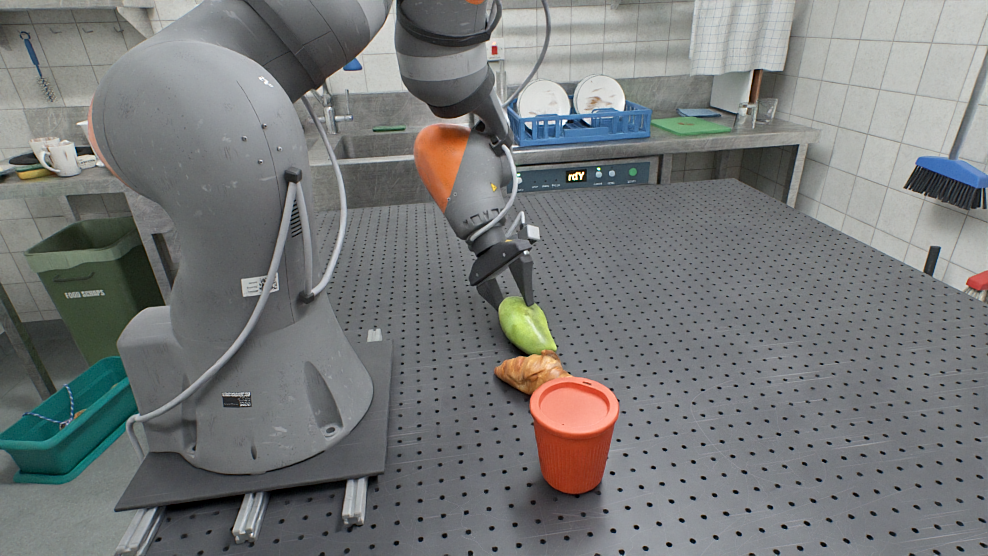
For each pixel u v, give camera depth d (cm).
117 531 162.0
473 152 89.3
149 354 61.4
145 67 47.7
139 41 215.1
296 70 61.2
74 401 202.6
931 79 168.3
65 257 201.8
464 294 105.4
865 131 194.9
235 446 61.0
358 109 235.4
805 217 136.2
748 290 102.7
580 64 242.0
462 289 107.4
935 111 167.9
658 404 74.2
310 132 236.9
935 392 74.6
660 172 205.3
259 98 50.1
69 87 218.8
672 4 236.3
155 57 48.4
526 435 69.7
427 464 65.8
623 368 81.9
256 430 60.9
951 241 166.6
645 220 138.5
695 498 60.0
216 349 58.1
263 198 51.2
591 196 158.0
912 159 177.2
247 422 60.6
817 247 119.4
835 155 210.1
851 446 66.1
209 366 59.1
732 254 117.8
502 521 58.0
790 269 110.1
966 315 92.1
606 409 58.7
